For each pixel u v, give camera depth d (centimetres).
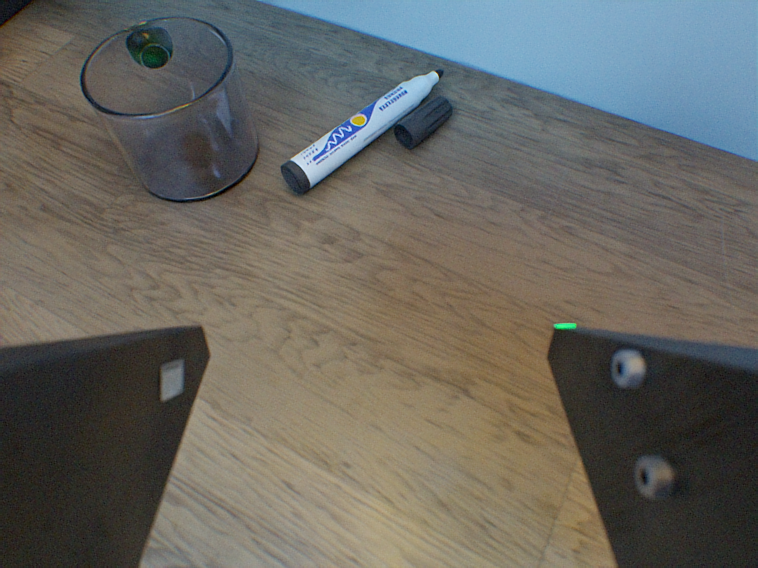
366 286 28.4
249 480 23.7
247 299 28.3
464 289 28.2
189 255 29.7
